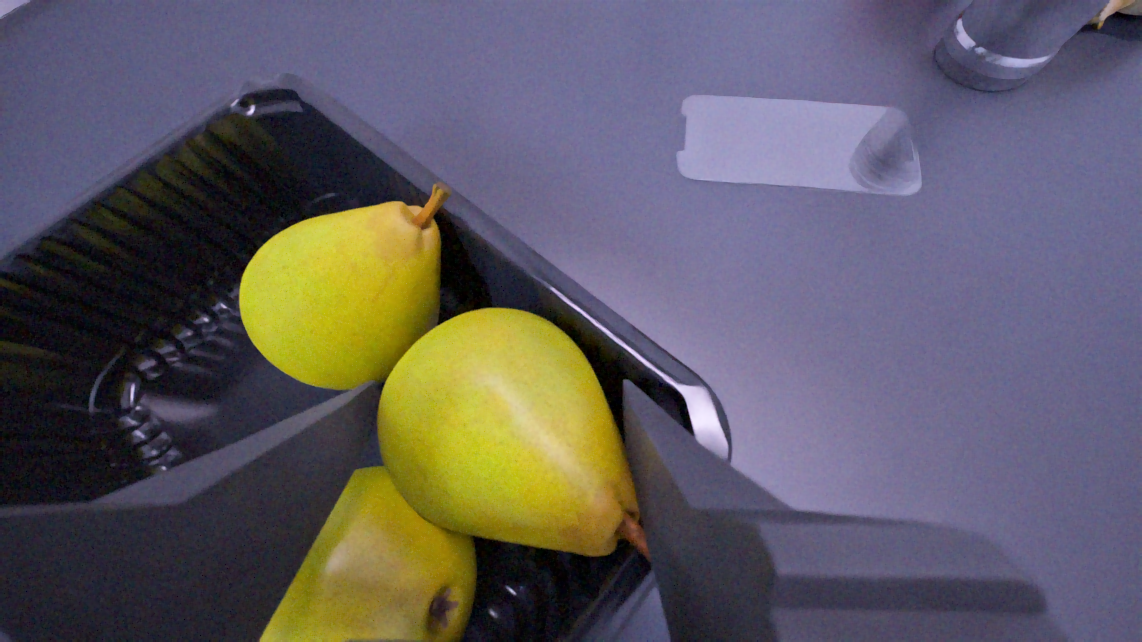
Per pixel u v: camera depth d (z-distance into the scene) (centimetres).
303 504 9.7
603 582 10.6
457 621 12.2
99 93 28.0
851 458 17.2
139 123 26.7
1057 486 16.4
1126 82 23.5
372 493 12.4
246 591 8.4
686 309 20.0
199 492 7.4
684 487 7.2
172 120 26.7
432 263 15.1
